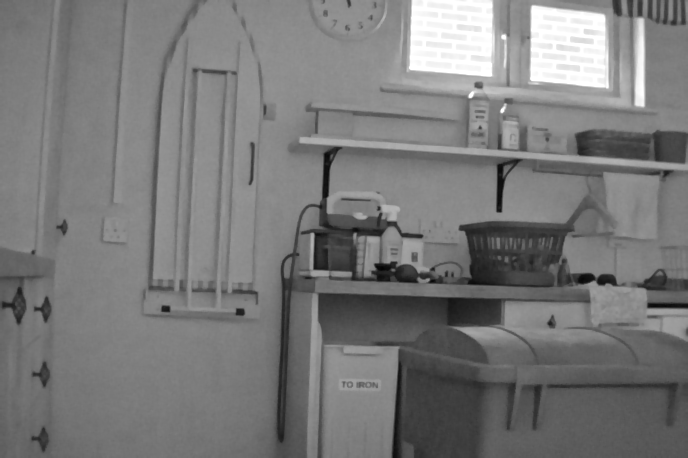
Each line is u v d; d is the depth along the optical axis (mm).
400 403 3398
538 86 4165
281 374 3693
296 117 3828
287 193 3806
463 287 3279
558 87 4183
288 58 3833
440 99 3948
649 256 4102
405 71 4048
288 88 3827
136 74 3711
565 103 4020
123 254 3670
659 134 3971
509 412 1822
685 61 4186
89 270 3641
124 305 3661
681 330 3470
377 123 3891
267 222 3786
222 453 3706
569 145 4052
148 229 3693
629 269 4080
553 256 3524
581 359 1890
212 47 3736
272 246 3785
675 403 1884
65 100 3652
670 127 4153
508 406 1829
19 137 2918
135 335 3664
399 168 3900
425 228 3898
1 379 1714
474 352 1913
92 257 3645
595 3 4241
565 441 1853
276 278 3782
